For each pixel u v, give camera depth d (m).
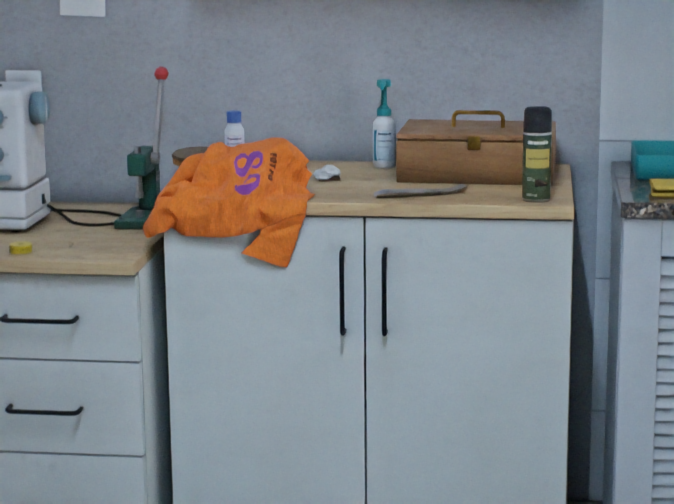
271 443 3.095
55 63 3.438
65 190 3.502
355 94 3.370
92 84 3.438
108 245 3.074
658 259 2.920
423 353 3.013
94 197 3.497
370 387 3.042
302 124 3.400
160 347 3.153
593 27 3.275
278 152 3.038
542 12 3.281
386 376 3.033
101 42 3.414
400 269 2.981
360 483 3.090
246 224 2.963
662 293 2.942
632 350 2.966
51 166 3.493
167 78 3.414
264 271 3.016
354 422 3.063
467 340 2.996
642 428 2.998
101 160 3.475
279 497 3.119
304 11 3.343
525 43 3.300
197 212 2.974
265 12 3.354
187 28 3.383
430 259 2.969
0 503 3.099
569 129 3.329
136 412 3.019
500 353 2.994
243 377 3.071
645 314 2.947
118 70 3.424
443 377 3.019
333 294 3.009
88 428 3.039
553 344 2.977
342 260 2.954
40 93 3.186
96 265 2.940
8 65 3.452
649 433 2.999
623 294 2.944
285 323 3.034
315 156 3.412
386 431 3.059
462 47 3.318
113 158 3.471
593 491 3.506
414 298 2.990
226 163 3.055
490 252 2.951
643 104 3.298
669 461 3.018
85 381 3.017
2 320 2.972
